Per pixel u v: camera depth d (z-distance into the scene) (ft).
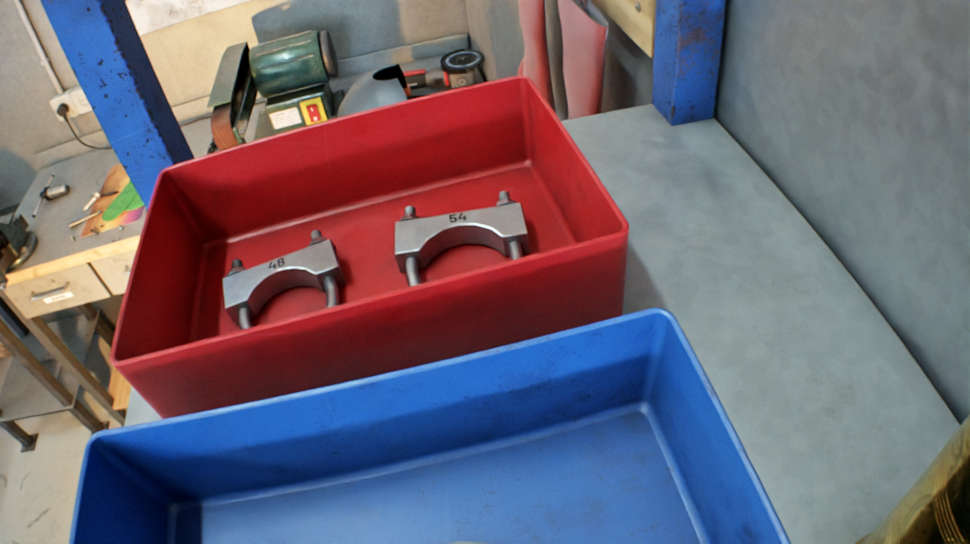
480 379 0.799
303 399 0.751
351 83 6.099
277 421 0.774
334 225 1.358
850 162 1.033
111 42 1.045
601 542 0.789
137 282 0.972
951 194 0.785
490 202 1.351
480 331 0.962
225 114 4.368
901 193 0.907
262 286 1.169
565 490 0.854
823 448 0.844
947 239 0.814
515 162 1.434
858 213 1.043
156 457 0.782
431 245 1.211
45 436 6.685
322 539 0.832
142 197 1.310
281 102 5.213
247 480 0.870
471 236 1.234
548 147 1.248
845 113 1.010
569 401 0.890
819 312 1.034
